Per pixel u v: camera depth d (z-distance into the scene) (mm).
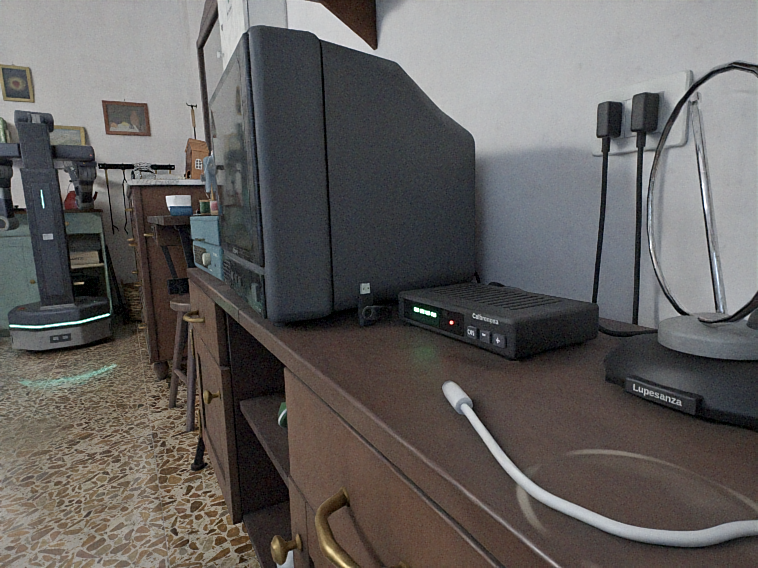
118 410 1901
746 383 296
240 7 1569
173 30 3697
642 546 199
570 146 670
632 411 324
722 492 234
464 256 740
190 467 1453
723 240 513
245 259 640
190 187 2171
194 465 1441
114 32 3523
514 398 351
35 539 1162
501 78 773
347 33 1239
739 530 201
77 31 3422
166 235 1884
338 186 575
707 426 301
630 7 578
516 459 268
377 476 331
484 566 232
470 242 747
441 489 259
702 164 379
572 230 681
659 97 548
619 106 582
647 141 566
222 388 929
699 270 537
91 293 3417
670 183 555
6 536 1178
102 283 3661
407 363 437
